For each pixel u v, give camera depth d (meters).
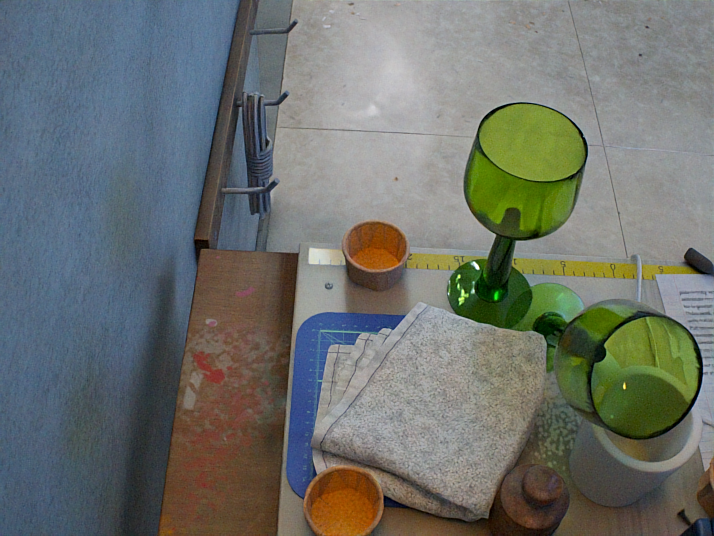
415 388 0.689
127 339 0.689
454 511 0.638
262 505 0.697
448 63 2.218
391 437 0.656
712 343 0.760
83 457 0.569
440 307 0.776
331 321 0.760
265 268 0.840
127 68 0.639
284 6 2.344
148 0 0.687
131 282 0.696
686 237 1.896
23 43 0.421
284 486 0.670
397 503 0.662
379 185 1.953
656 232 1.901
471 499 0.620
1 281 0.415
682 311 0.780
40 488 0.479
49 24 0.457
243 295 0.820
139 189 0.707
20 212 0.437
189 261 0.966
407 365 0.702
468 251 0.815
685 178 2.007
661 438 0.655
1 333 0.417
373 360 0.705
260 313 0.809
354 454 0.647
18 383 0.443
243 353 0.783
